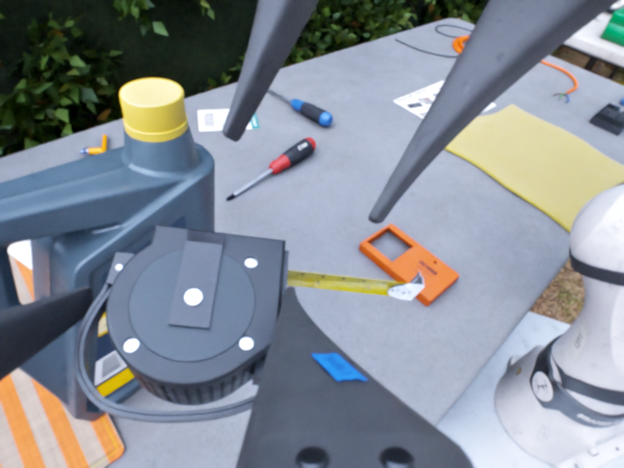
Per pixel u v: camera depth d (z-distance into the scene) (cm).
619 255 39.1
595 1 12.4
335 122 84.3
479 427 60.3
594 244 40.8
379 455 5.7
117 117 102.0
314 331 11.1
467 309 54.8
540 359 55.4
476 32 13.3
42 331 14.1
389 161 76.7
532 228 67.6
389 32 133.7
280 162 69.6
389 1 150.8
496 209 70.1
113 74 99.9
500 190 73.9
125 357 14.4
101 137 73.1
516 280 59.3
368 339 50.2
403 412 6.9
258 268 17.3
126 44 98.0
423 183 73.0
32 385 42.0
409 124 86.8
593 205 41.9
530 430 57.1
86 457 38.0
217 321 15.7
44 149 69.3
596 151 86.2
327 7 119.3
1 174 64.0
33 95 84.4
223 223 61.4
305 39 129.5
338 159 75.5
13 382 42.0
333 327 50.9
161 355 14.6
